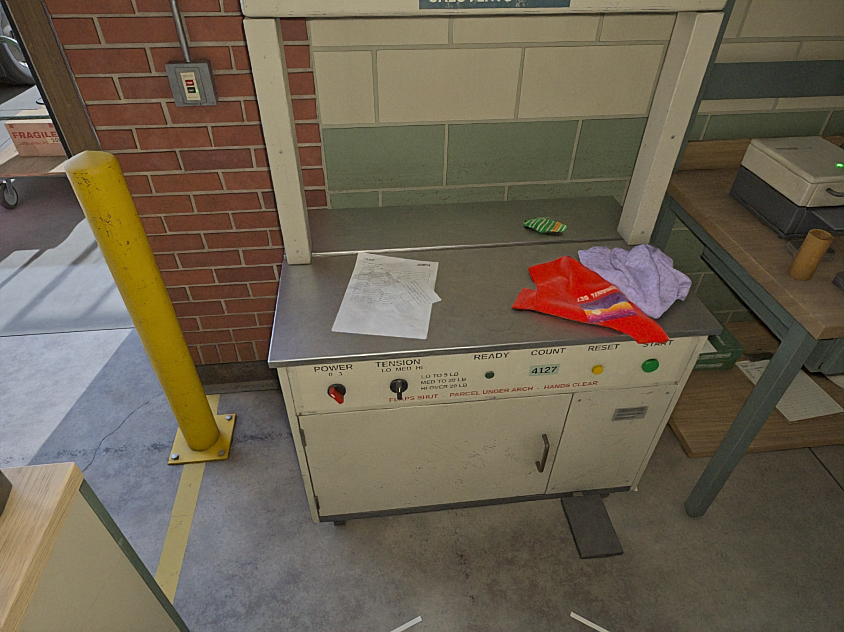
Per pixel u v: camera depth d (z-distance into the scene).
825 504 1.743
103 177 1.231
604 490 1.619
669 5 1.075
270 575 1.551
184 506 1.716
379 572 1.561
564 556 1.602
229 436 1.918
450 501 1.558
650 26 1.446
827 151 1.372
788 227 1.335
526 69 1.481
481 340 1.152
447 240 1.463
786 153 1.360
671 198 1.681
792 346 1.231
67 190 3.386
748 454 1.890
